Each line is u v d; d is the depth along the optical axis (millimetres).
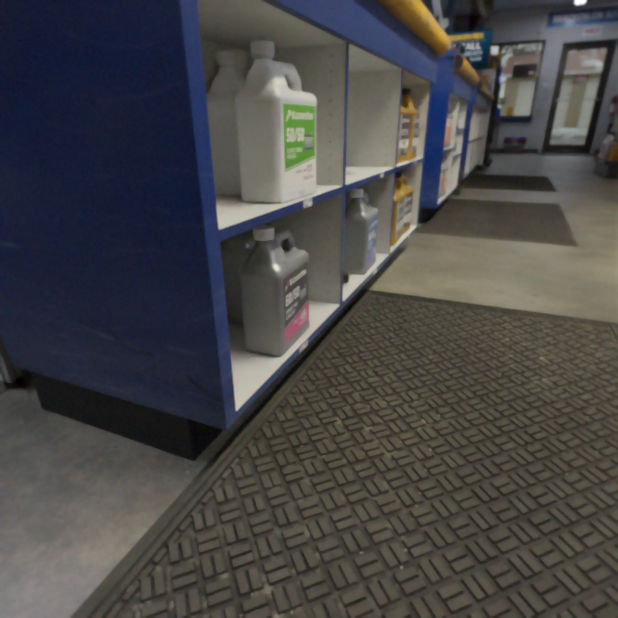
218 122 930
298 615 580
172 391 798
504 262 2078
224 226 683
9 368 1085
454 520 716
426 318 1473
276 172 851
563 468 822
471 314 1494
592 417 964
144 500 770
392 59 1296
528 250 2271
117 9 550
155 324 747
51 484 807
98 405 921
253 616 579
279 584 623
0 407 1034
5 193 777
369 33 1076
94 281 770
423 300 1628
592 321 1431
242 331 1117
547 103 9383
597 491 770
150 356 786
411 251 2277
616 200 3719
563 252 2229
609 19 8471
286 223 1248
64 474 830
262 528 706
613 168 5155
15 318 920
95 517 738
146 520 731
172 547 676
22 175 740
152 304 731
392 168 1591
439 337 1343
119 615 586
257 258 919
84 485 804
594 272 1924
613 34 8535
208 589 614
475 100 3975
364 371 1159
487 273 1927
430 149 2716
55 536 704
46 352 921
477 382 1105
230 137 934
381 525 709
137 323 766
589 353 1232
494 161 7833
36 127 685
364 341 1315
